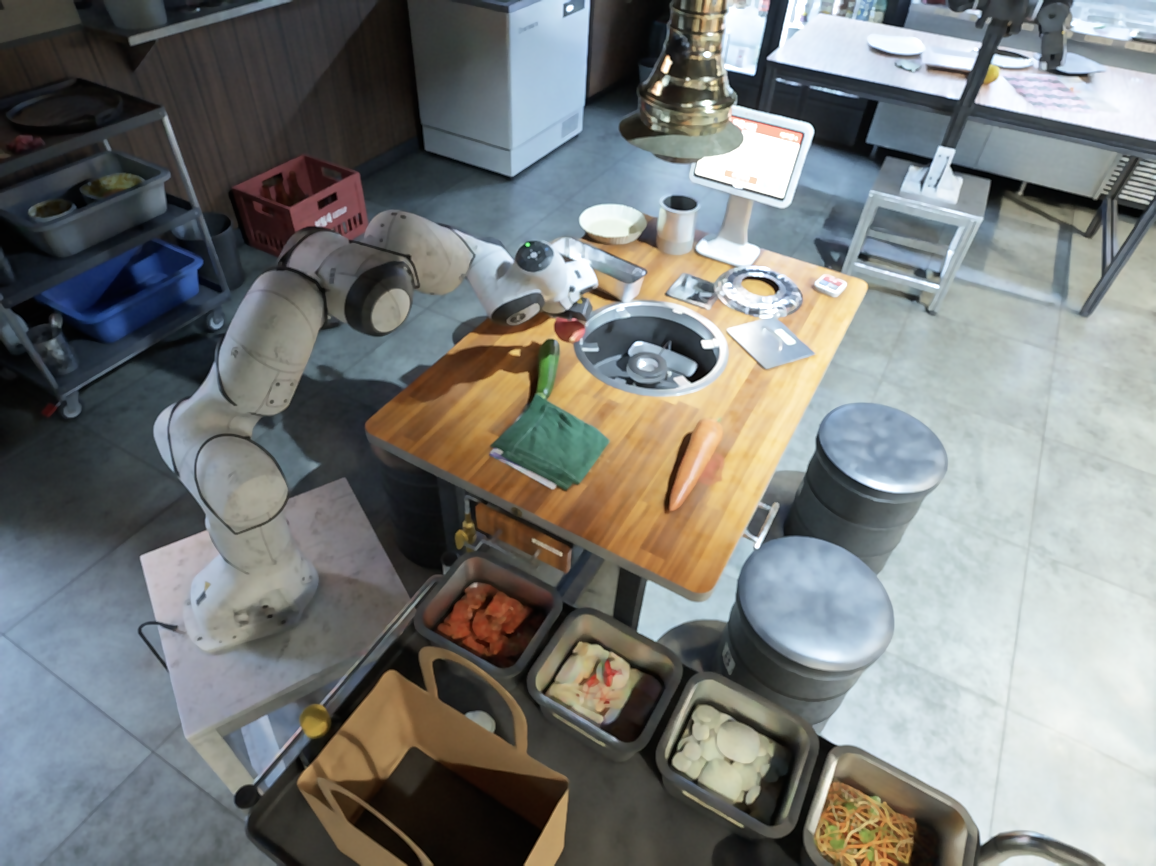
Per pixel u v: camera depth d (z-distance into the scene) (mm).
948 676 1933
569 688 934
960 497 2400
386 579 1300
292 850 814
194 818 1605
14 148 2064
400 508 1946
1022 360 2961
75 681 1816
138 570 2057
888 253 3541
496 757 762
